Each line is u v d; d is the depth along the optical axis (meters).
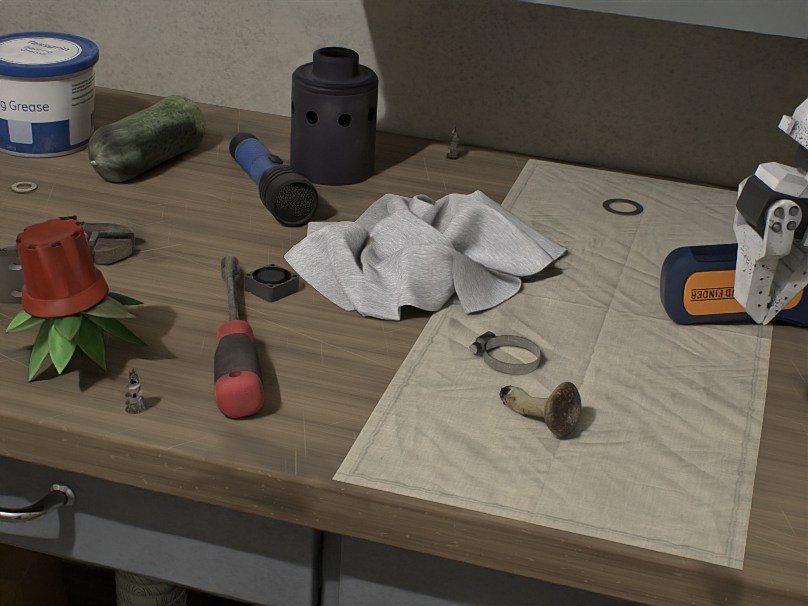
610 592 0.837
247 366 0.928
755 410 0.972
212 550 0.992
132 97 1.477
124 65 1.489
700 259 1.052
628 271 1.161
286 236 1.187
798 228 0.842
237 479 0.883
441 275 1.079
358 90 1.256
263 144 1.377
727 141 1.333
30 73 1.263
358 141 1.280
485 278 1.110
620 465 0.901
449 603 0.950
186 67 1.468
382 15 1.379
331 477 0.872
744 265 0.863
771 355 1.047
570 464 0.899
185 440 0.900
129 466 0.905
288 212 1.198
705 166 1.351
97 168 1.252
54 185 1.257
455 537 0.853
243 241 1.174
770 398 0.990
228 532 0.980
